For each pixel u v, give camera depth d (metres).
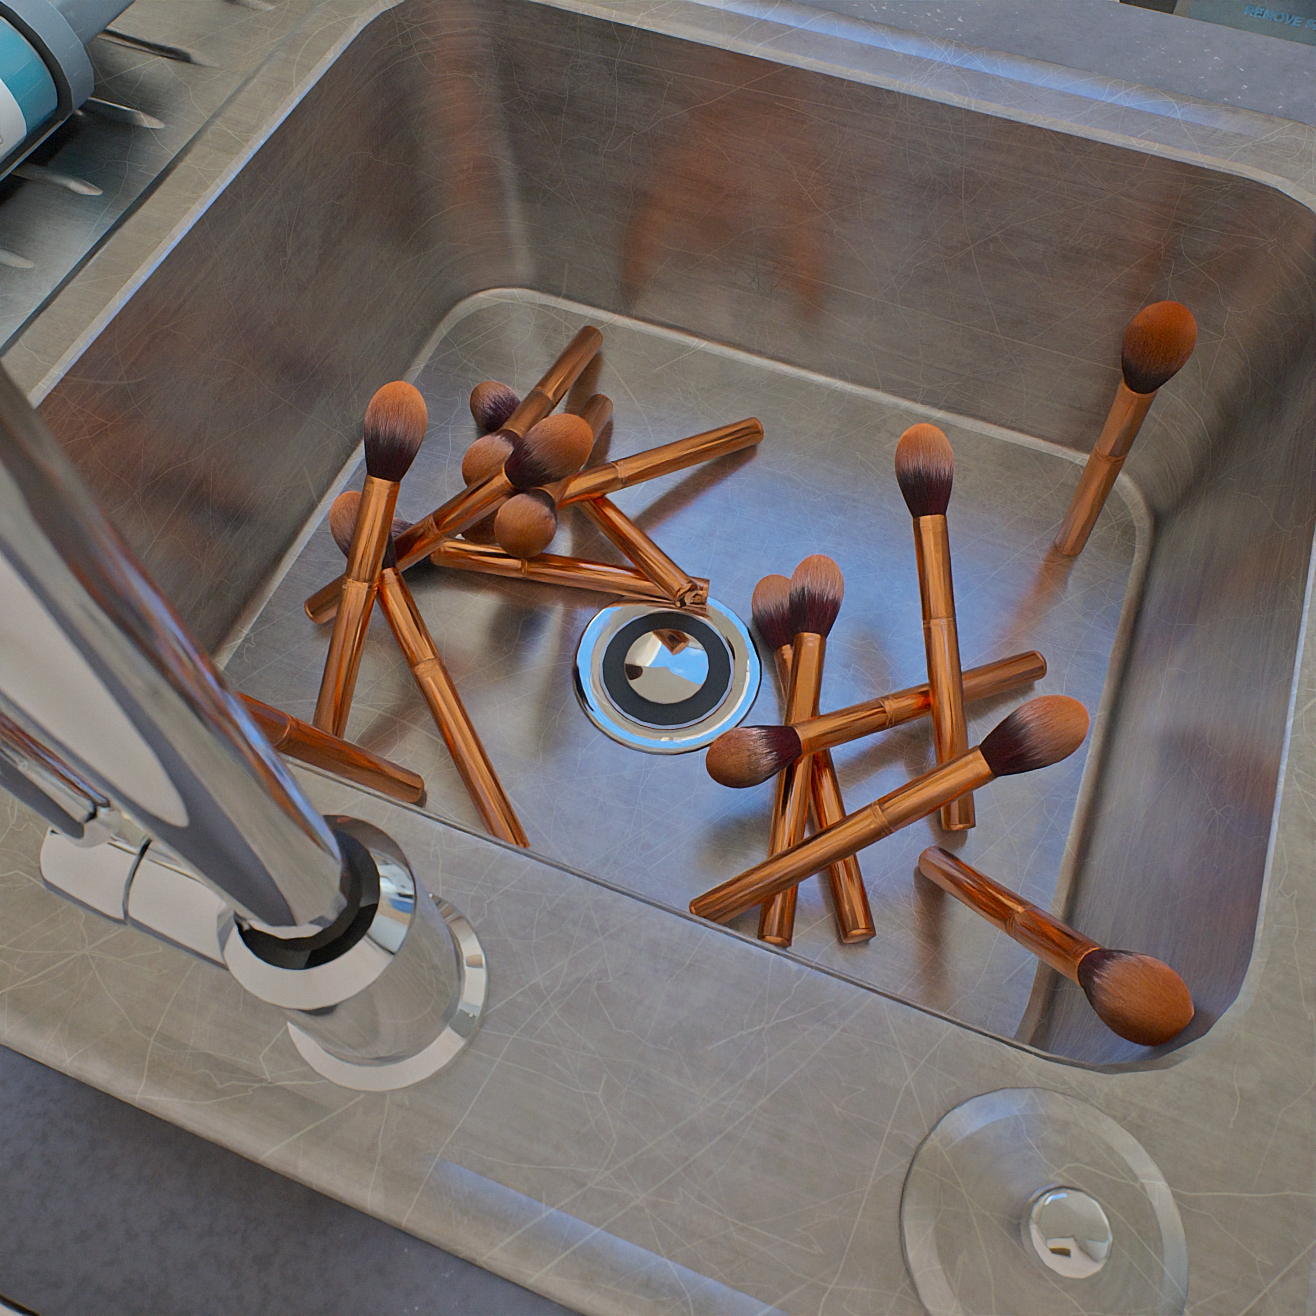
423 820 0.330
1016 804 0.517
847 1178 0.285
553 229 0.629
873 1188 0.284
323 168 0.520
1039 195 0.509
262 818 0.180
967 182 0.517
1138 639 0.542
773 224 0.573
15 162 0.467
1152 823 0.430
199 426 0.492
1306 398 0.441
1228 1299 0.272
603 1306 0.270
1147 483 0.592
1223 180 0.475
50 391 0.413
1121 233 0.509
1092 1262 0.253
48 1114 0.294
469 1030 0.296
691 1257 0.276
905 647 0.556
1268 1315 0.271
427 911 0.254
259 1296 0.274
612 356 0.647
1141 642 0.535
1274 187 0.467
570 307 0.664
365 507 0.485
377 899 0.306
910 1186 0.280
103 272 0.437
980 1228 0.273
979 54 0.501
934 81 0.494
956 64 0.500
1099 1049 0.381
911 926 0.490
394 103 0.554
